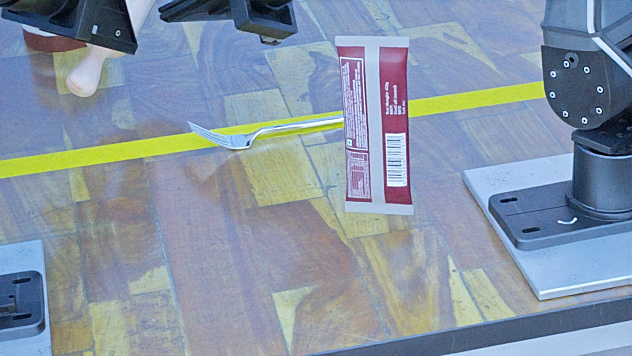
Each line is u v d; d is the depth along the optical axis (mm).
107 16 1259
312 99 1314
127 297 1040
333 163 1204
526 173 1155
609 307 1011
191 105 1316
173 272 1067
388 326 991
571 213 1078
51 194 1182
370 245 1086
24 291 1022
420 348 989
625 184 1054
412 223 1111
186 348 981
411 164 1195
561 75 1041
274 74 1366
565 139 1220
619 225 1063
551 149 1205
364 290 1032
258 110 1300
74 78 1259
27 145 1262
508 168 1163
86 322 1015
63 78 1383
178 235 1114
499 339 1002
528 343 1024
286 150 1229
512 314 996
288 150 1228
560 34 1021
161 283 1055
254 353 972
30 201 1173
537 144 1214
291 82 1348
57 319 1020
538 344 1026
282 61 1392
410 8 1493
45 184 1198
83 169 1217
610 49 997
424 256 1068
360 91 1064
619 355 1931
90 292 1049
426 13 1479
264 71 1373
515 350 1024
